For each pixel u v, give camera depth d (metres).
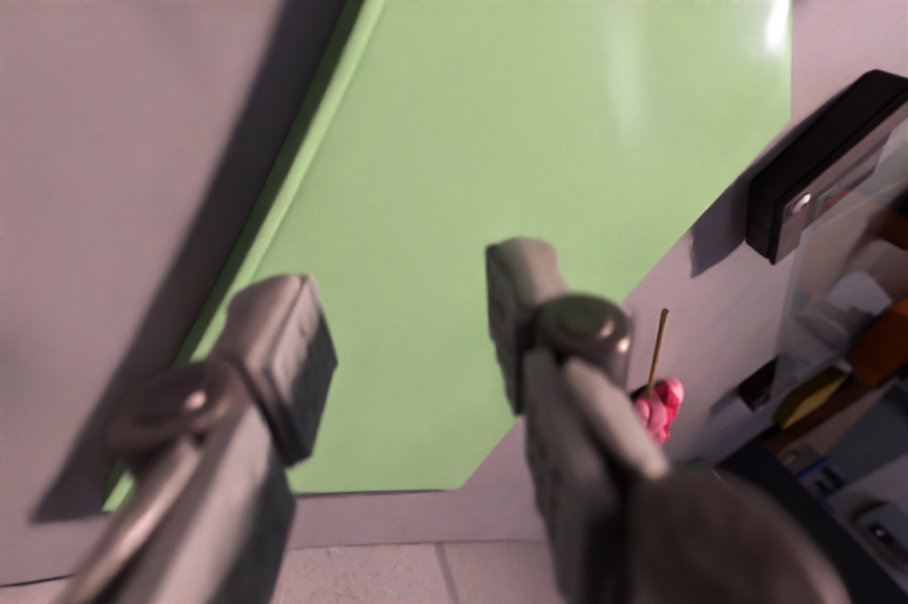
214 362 0.053
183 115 0.088
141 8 0.078
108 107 0.083
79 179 0.088
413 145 0.102
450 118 0.102
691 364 0.355
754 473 0.811
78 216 0.091
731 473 0.829
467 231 0.127
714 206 0.211
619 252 0.176
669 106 0.138
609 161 0.139
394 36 0.086
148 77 0.083
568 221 0.148
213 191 0.098
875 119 0.193
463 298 0.145
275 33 0.086
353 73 0.087
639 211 0.165
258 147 0.096
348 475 0.180
